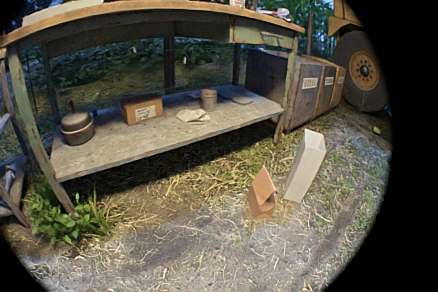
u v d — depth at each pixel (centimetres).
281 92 130.0
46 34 38.2
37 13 35.5
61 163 68.0
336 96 177.5
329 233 62.1
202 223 78.5
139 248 66.6
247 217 79.7
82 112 79.5
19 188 68.3
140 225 76.9
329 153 117.0
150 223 78.2
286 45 87.7
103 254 61.7
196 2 52.7
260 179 79.1
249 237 69.8
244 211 82.9
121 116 102.3
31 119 46.9
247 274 55.0
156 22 100.0
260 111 109.6
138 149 77.8
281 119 118.4
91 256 59.7
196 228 76.2
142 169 109.3
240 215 81.1
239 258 61.9
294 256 57.5
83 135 78.4
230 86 149.6
